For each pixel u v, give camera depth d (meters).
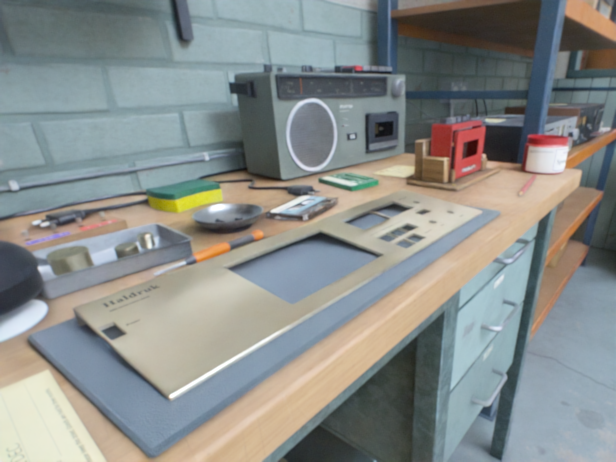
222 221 0.484
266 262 0.378
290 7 0.862
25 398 0.219
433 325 0.497
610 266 2.396
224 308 0.283
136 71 0.657
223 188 0.691
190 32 0.694
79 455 0.184
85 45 0.594
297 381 0.233
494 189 0.663
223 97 0.792
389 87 0.890
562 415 1.317
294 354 0.249
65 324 0.281
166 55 0.690
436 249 0.404
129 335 0.250
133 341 0.245
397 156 0.993
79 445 0.190
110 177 0.667
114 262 0.357
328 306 0.301
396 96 0.918
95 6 0.594
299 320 0.278
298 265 0.371
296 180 0.745
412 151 1.417
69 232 0.434
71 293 0.337
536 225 0.831
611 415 1.314
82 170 0.633
